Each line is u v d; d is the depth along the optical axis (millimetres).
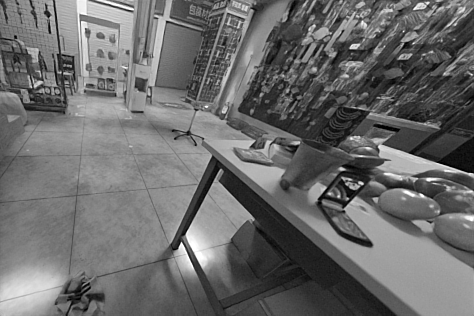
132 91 3152
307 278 979
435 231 354
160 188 1465
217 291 845
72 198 1209
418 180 473
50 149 1714
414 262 289
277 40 2752
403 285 248
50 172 1412
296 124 2670
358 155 611
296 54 2509
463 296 248
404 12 1734
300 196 408
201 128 3172
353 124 518
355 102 2073
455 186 438
